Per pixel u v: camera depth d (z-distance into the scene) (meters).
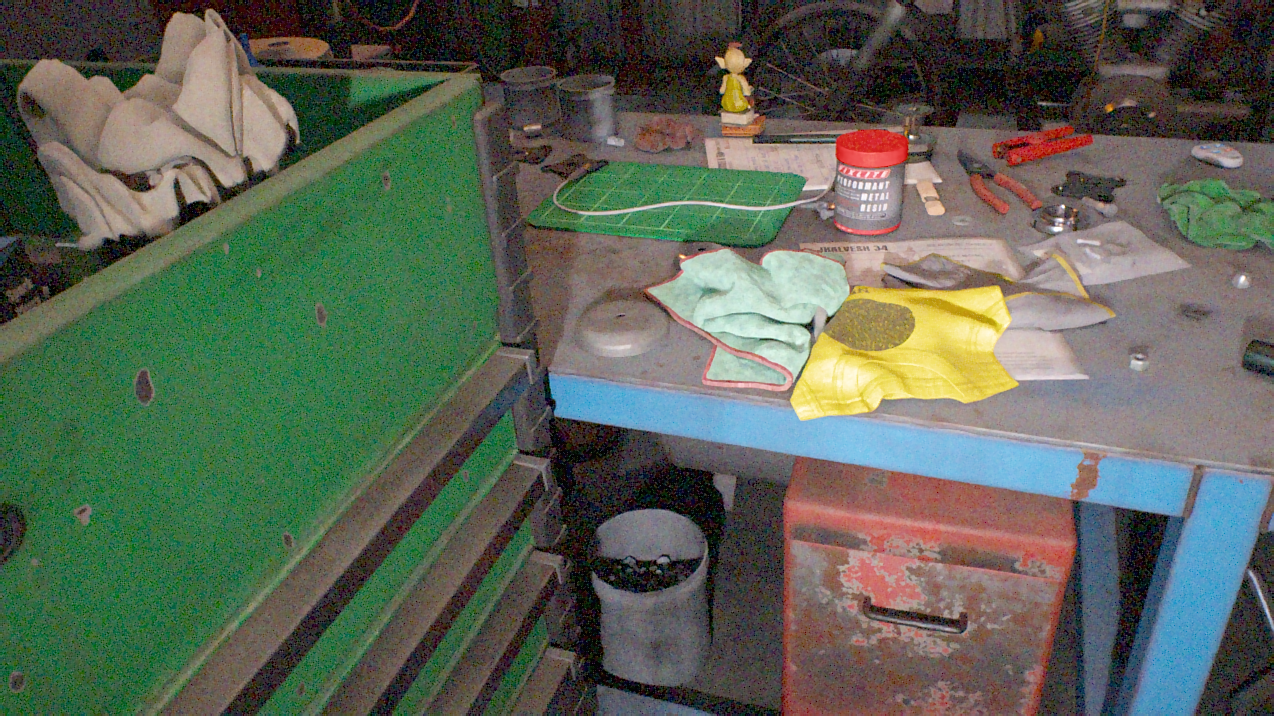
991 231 1.041
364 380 0.595
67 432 0.402
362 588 0.625
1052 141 1.199
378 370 0.608
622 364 0.852
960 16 4.514
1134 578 1.287
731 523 1.434
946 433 0.749
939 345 0.812
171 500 0.460
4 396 0.373
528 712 0.869
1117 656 1.122
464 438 0.667
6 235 0.935
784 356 0.802
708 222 1.098
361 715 0.594
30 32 1.017
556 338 0.900
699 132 1.356
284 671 0.512
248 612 0.525
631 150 1.342
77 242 0.523
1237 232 0.968
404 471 0.629
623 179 1.234
